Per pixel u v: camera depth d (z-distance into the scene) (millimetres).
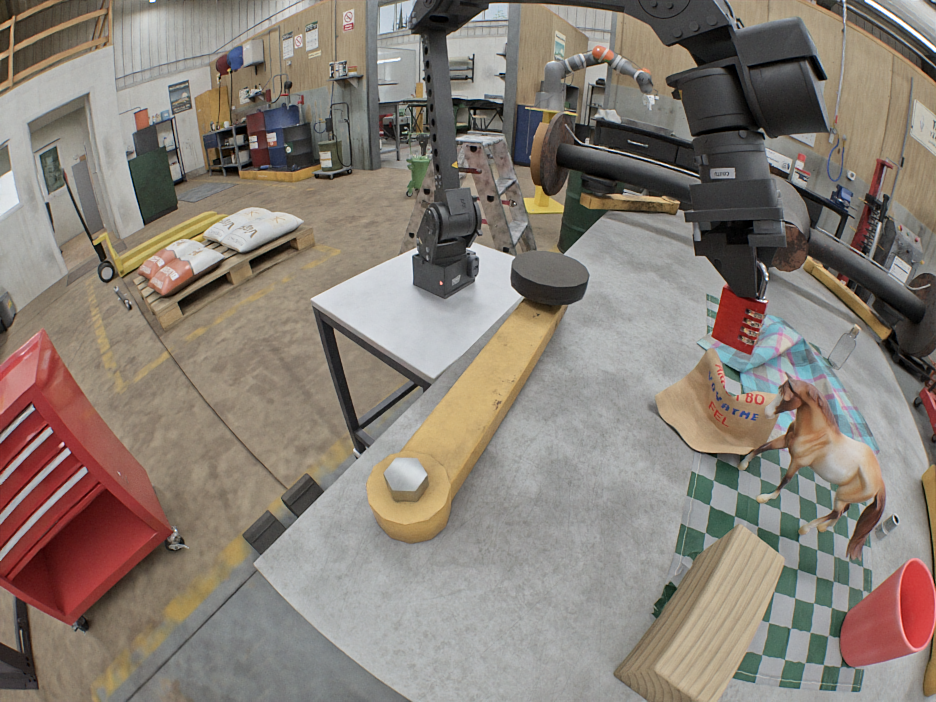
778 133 146
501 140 1654
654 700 157
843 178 1540
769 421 318
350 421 911
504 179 1777
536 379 443
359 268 2073
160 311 1503
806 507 277
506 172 1788
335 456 1099
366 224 2648
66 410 445
